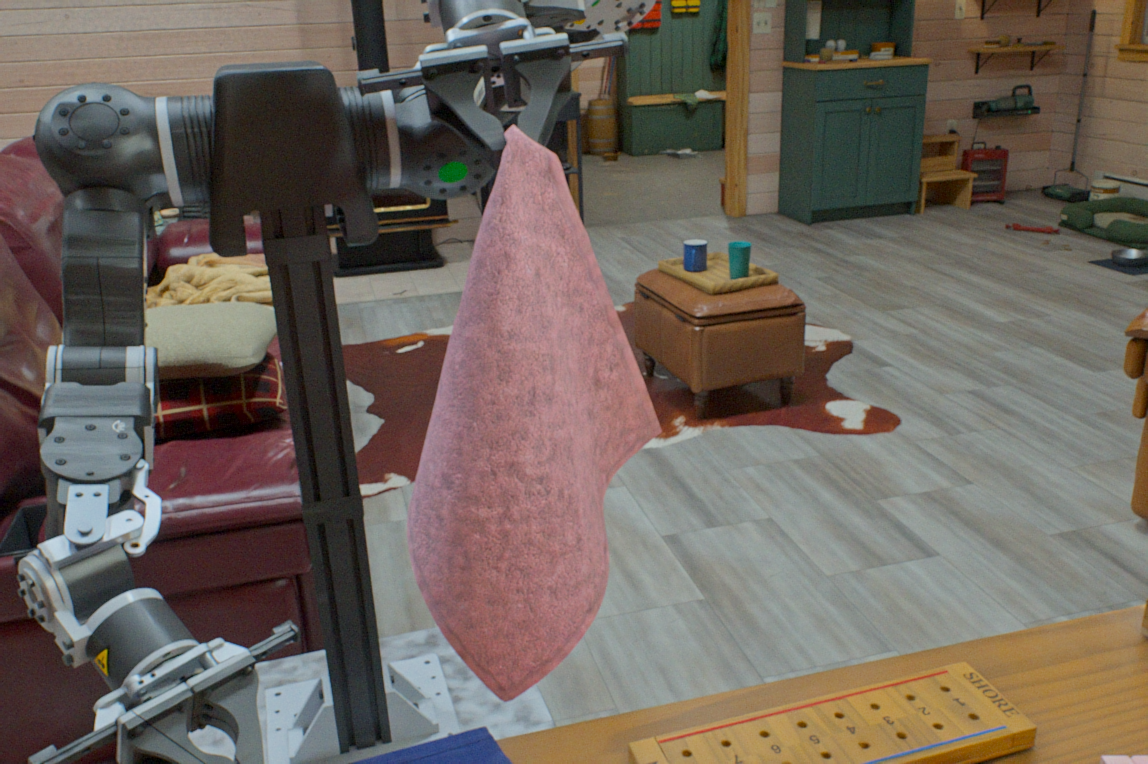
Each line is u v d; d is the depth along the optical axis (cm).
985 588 232.3
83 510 67.8
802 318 325.1
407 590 240.0
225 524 168.8
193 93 523.8
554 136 578.8
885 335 403.5
